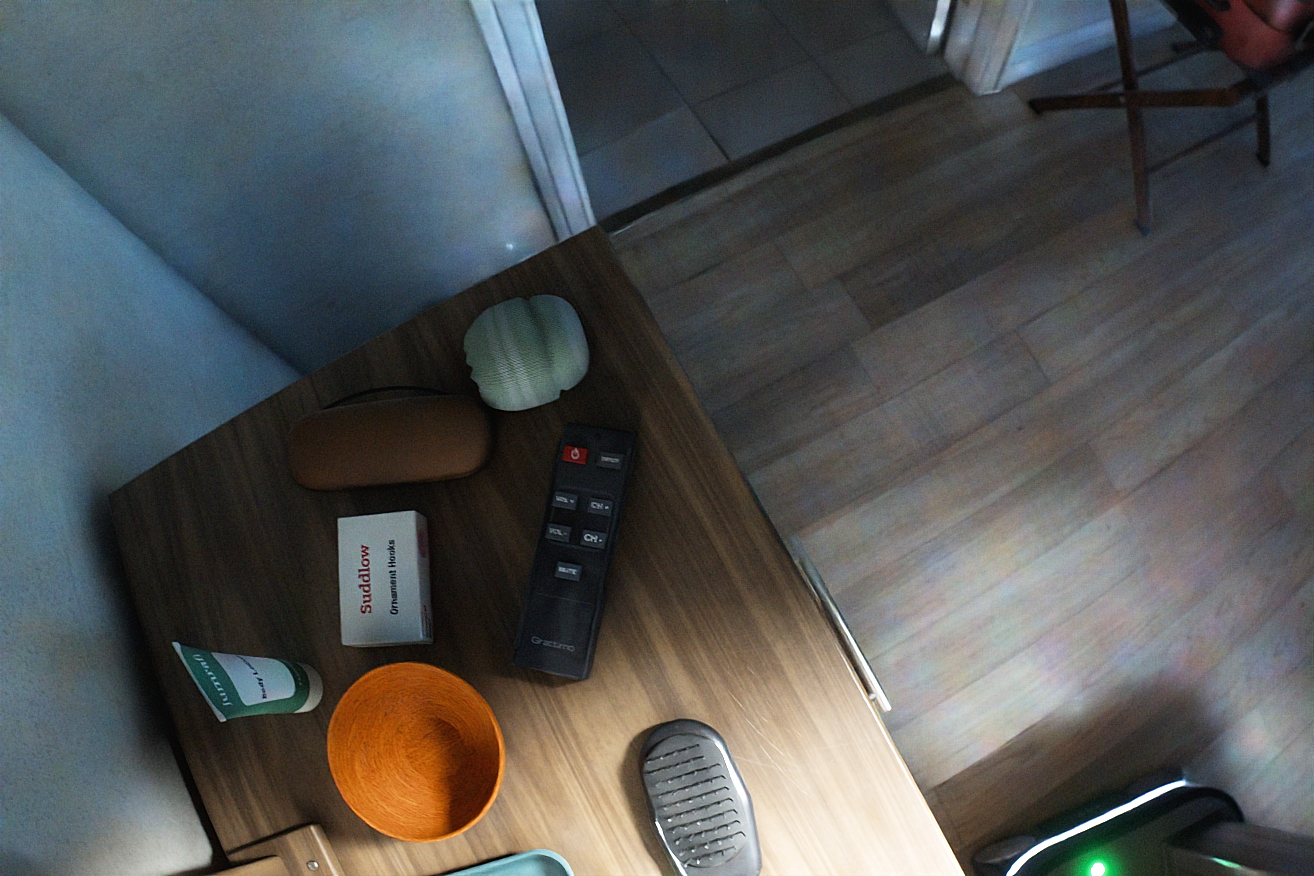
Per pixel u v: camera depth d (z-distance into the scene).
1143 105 1.301
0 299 0.584
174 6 0.698
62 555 0.546
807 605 0.547
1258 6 0.935
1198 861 0.869
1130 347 1.461
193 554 0.596
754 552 0.561
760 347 1.527
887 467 1.439
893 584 1.375
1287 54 1.016
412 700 0.534
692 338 1.544
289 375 1.381
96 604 0.564
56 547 0.543
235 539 0.597
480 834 0.517
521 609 0.563
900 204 1.595
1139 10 1.599
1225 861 0.801
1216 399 1.410
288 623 0.573
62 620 0.509
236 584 0.585
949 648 1.332
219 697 0.431
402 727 0.534
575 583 0.543
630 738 0.530
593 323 0.623
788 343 1.525
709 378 1.517
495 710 0.543
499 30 0.963
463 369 0.621
